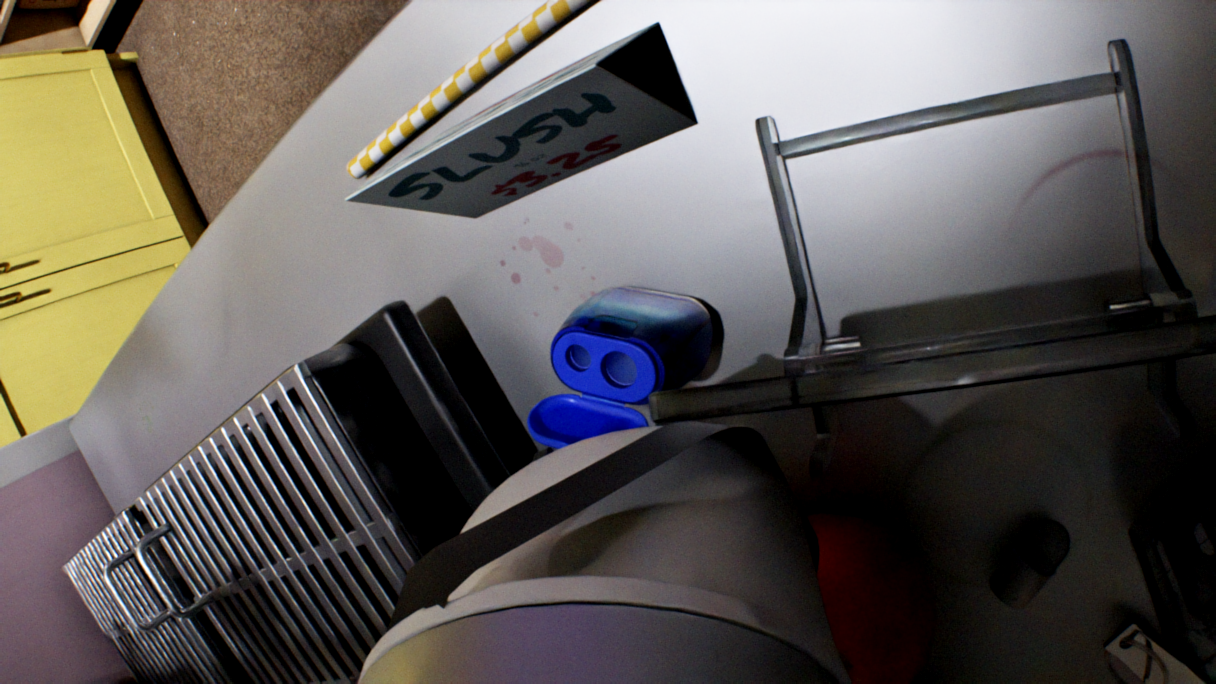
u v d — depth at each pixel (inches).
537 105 6.69
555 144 7.85
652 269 9.10
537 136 7.48
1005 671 8.87
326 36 47.82
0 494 16.57
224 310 13.04
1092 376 7.28
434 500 9.47
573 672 2.76
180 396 14.82
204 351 13.80
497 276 10.09
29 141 45.52
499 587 3.27
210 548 11.25
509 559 4.28
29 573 16.46
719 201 8.46
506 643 2.93
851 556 7.39
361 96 10.05
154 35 55.72
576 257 9.48
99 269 47.86
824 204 7.97
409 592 3.60
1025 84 6.65
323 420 8.63
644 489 4.41
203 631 13.08
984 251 7.39
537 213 9.50
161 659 14.73
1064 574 8.11
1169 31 5.81
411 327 9.61
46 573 16.90
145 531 12.88
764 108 7.88
